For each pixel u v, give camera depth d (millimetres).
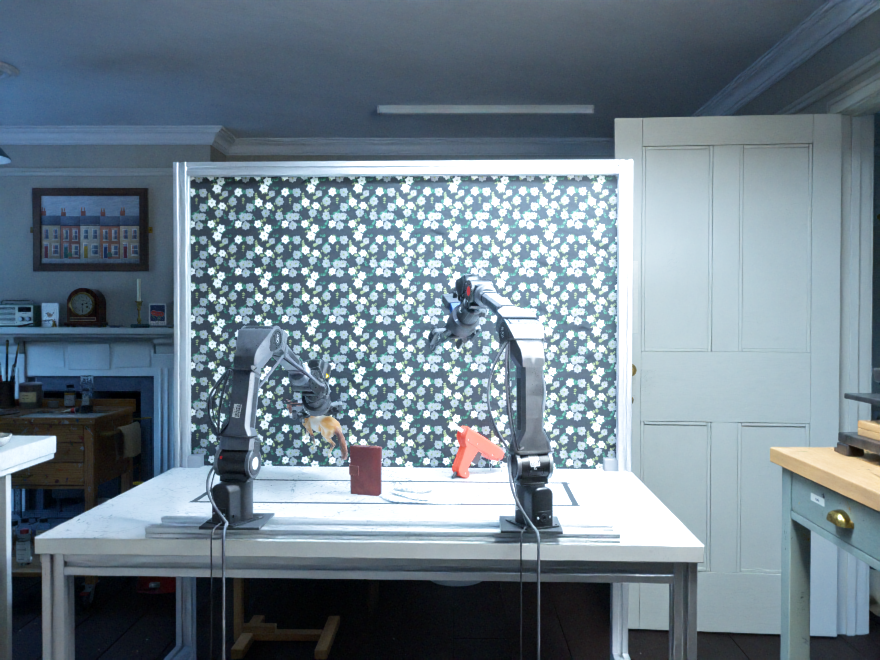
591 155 5499
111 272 5198
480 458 2526
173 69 3920
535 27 3340
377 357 2533
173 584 3673
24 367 5168
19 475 3453
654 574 1693
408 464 2535
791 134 3134
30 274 5204
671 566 1688
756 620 3177
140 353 5164
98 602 3534
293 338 2542
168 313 5199
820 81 3326
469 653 3008
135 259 5178
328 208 2531
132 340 5120
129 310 5201
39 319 5154
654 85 4177
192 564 1738
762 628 3176
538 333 1766
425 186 2518
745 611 3181
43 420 3434
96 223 5177
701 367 3181
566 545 1686
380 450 2128
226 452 1763
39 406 3792
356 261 2530
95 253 5180
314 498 2103
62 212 5178
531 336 1757
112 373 5173
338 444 2542
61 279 5202
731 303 3167
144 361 5164
